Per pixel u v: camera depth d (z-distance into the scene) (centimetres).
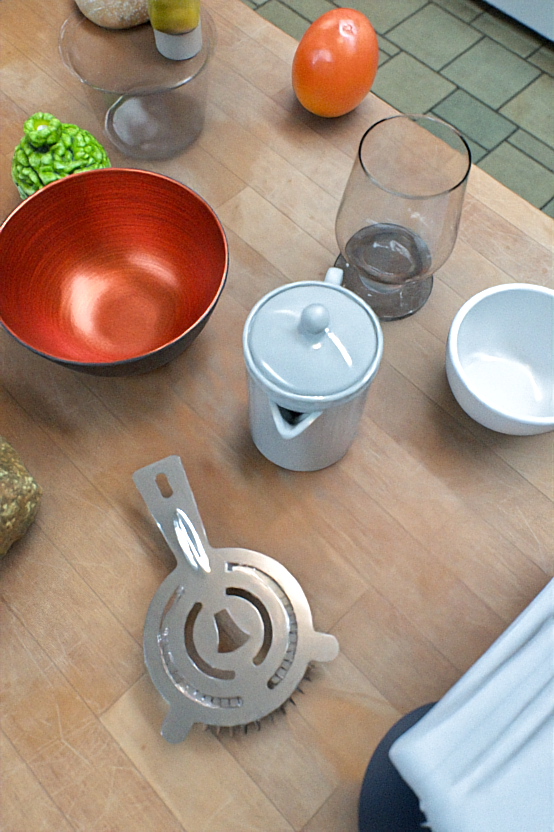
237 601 37.5
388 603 40.1
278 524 42.0
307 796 35.8
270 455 42.6
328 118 56.9
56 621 39.3
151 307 47.4
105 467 43.4
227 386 46.0
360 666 38.6
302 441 38.6
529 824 24.2
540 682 29.6
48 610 39.5
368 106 57.6
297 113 57.1
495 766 25.4
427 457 44.1
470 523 42.2
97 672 38.2
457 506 42.7
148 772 36.1
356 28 50.0
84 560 40.8
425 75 183.6
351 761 36.5
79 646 38.7
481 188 54.0
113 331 46.5
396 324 48.4
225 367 46.6
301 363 33.7
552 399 44.4
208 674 38.2
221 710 35.2
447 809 24.1
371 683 38.2
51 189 43.6
